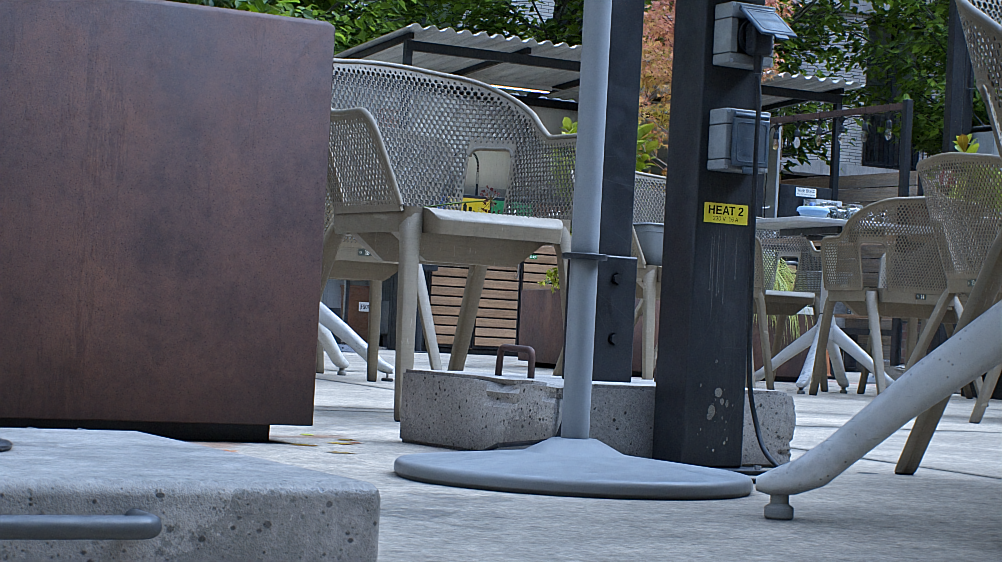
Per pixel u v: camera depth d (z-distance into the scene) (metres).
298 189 3.253
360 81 4.789
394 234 4.382
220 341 3.192
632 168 3.409
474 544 1.889
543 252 16.177
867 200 18.393
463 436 3.308
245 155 3.211
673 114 3.154
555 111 19.103
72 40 3.079
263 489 1.451
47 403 3.062
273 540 1.452
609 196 3.385
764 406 3.304
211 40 3.183
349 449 3.203
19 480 1.372
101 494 1.393
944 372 2.277
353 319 17.564
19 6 3.040
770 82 18.166
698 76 3.099
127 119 3.120
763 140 3.071
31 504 1.370
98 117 3.098
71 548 1.383
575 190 2.739
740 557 1.901
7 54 3.032
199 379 3.176
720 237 3.105
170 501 1.416
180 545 1.420
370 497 1.489
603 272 3.371
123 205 3.117
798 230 8.967
